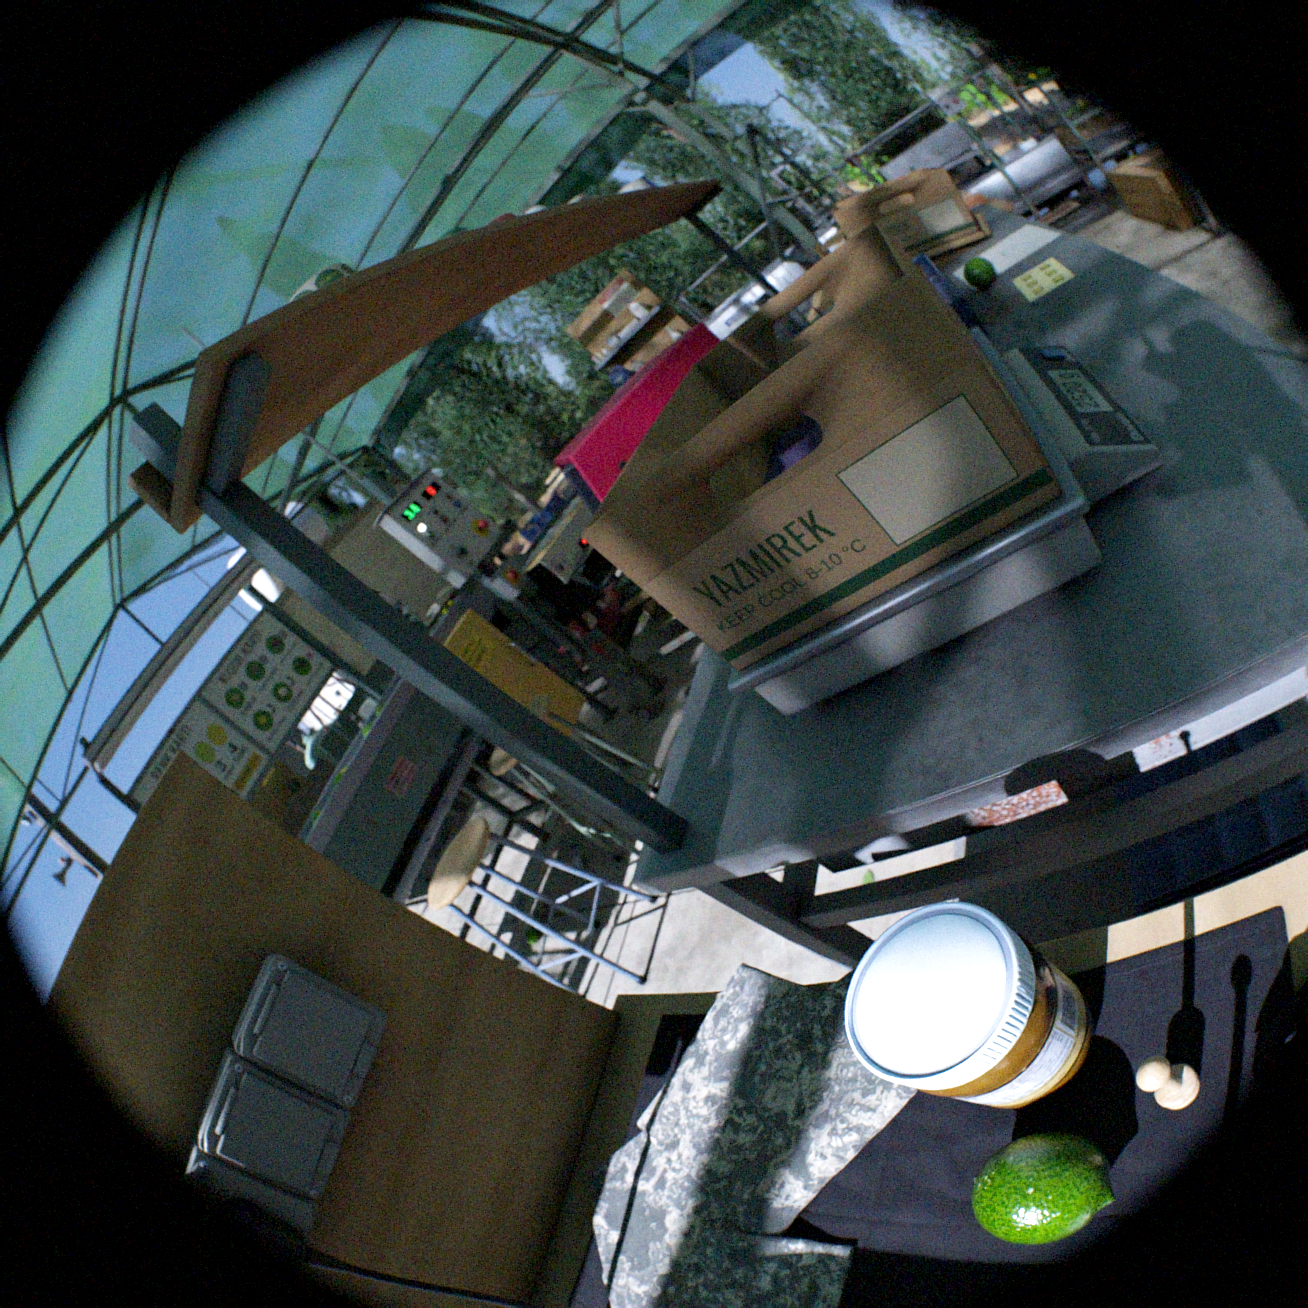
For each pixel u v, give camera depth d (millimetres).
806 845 465
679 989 1601
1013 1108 224
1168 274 1676
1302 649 222
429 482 2346
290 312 325
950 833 535
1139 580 341
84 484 2696
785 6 2945
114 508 3405
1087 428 387
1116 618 343
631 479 529
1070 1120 196
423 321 588
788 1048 348
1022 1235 142
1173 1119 155
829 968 1296
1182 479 344
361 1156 300
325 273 371
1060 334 591
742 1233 251
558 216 651
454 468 10160
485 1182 346
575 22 2096
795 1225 251
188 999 276
